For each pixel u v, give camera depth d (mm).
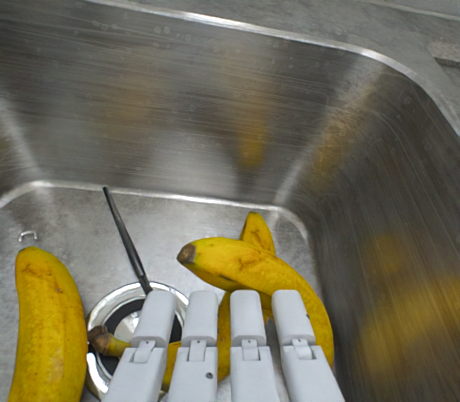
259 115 245
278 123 250
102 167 286
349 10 249
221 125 252
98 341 209
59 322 188
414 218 183
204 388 93
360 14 248
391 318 188
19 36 199
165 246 277
